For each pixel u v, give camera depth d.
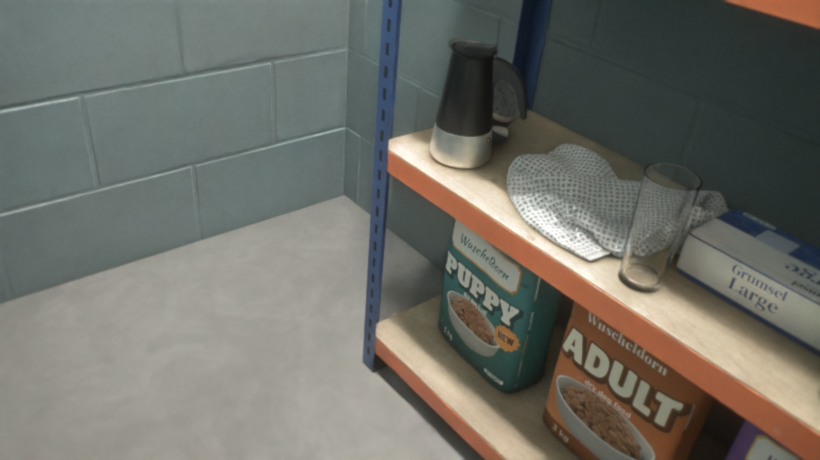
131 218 1.683
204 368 1.464
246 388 1.427
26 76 1.389
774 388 0.790
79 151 1.527
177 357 1.484
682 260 0.951
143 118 1.583
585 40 1.260
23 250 1.552
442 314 1.431
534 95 1.392
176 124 1.641
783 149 1.042
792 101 1.012
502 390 1.323
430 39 1.586
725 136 1.107
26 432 1.295
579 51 1.277
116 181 1.615
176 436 1.314
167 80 1.579
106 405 1.362
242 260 1.786
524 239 1.010
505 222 1.040
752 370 0.812
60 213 1.566
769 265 0.879
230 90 1.688
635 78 1.202
